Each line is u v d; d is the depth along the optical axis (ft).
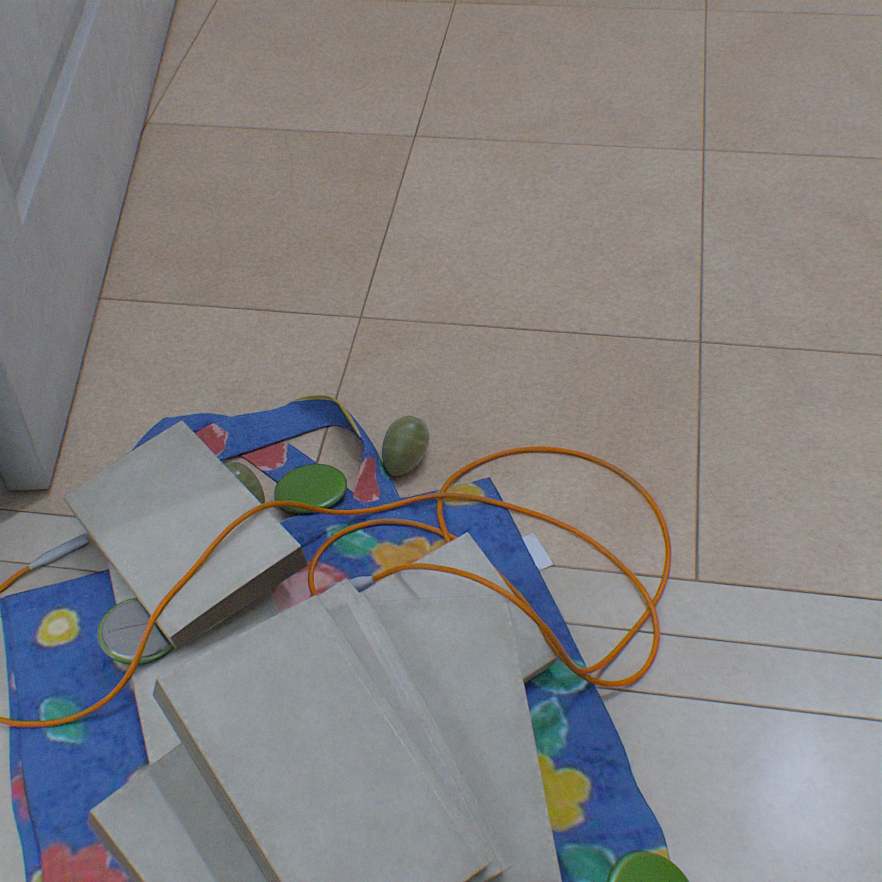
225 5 5.160
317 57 4.820
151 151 4.426
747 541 3.061
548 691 2.766
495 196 4.120
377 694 2.320
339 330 3.696
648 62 4.654
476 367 3.551
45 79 3.393
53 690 2.843
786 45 4.682
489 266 3.866
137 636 2.802
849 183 4.058
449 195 4.139
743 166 4.157
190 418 3.414
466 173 4.221
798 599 2.933
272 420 3.423
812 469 3.212
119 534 2.965
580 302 3.722
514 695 2.489
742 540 3.064
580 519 3.140
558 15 4.941
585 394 3.450
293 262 3.936
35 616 2.997
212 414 3.436
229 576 2.796
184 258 3.983
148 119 4.584
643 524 3.117
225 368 3.609
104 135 3.956
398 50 4.822
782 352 3.522
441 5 5.054
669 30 4.809
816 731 2.691
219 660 2.253
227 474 3.020
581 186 4.131
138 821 2.257
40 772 2.704
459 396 3.473
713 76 4.560
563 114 4.441
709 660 2.831
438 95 4.578
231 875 2.248
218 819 2.294
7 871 2.574
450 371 3.546
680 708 2.749
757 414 3.359
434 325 3.687
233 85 4.710
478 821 2.301
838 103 4.389
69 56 3.691
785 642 2.853
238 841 2.282
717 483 3.197
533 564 3.041
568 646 2.864
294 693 2.266
